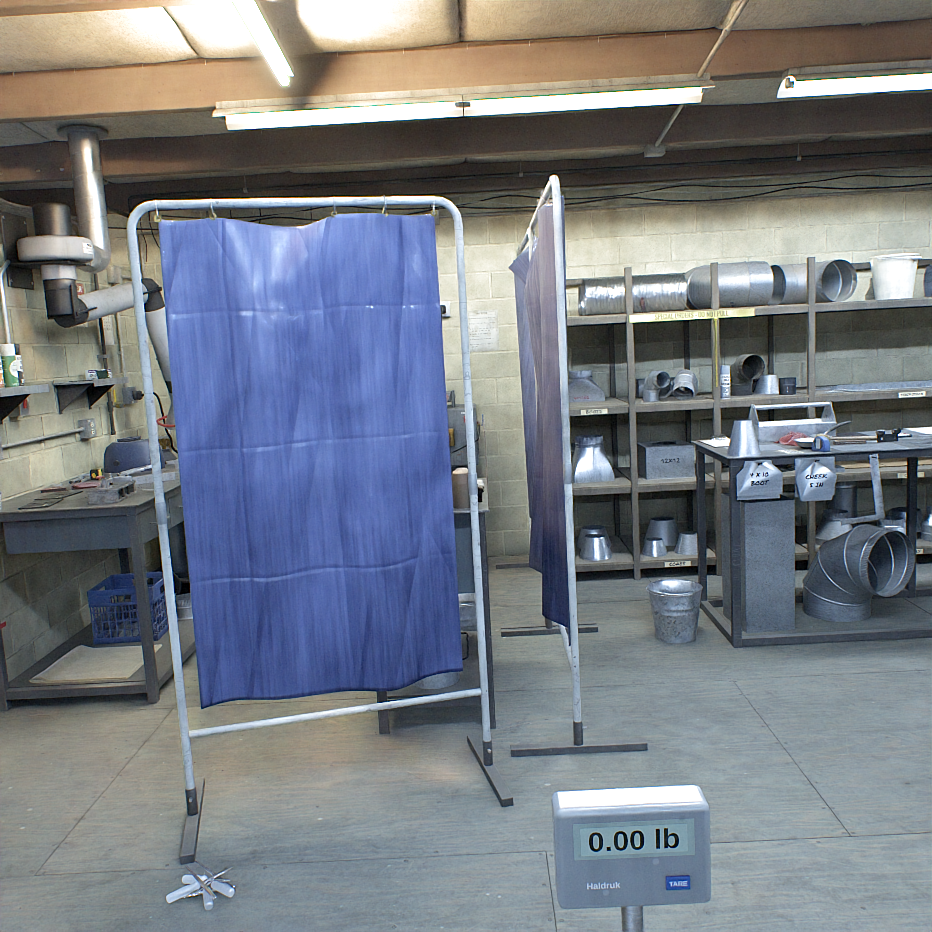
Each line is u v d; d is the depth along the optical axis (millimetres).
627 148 5526
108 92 4141
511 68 4116
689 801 1232
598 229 5910
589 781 2997
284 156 5092
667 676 3876
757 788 2891
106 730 3634
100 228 4729
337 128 5068
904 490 6148
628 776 3017
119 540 3841
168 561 2748
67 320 4384
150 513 3987
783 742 3201
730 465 4063
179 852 2703
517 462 6135
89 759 3375
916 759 3024
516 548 6221
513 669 4060
